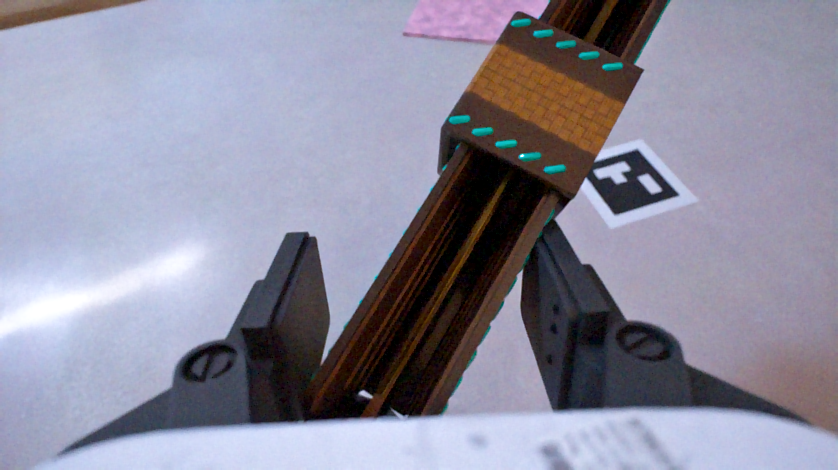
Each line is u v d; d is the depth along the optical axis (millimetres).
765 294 311
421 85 473
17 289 355
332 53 518
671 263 329
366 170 406
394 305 137
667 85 446
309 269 113
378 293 108
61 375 311
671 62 466
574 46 121
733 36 485
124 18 598
